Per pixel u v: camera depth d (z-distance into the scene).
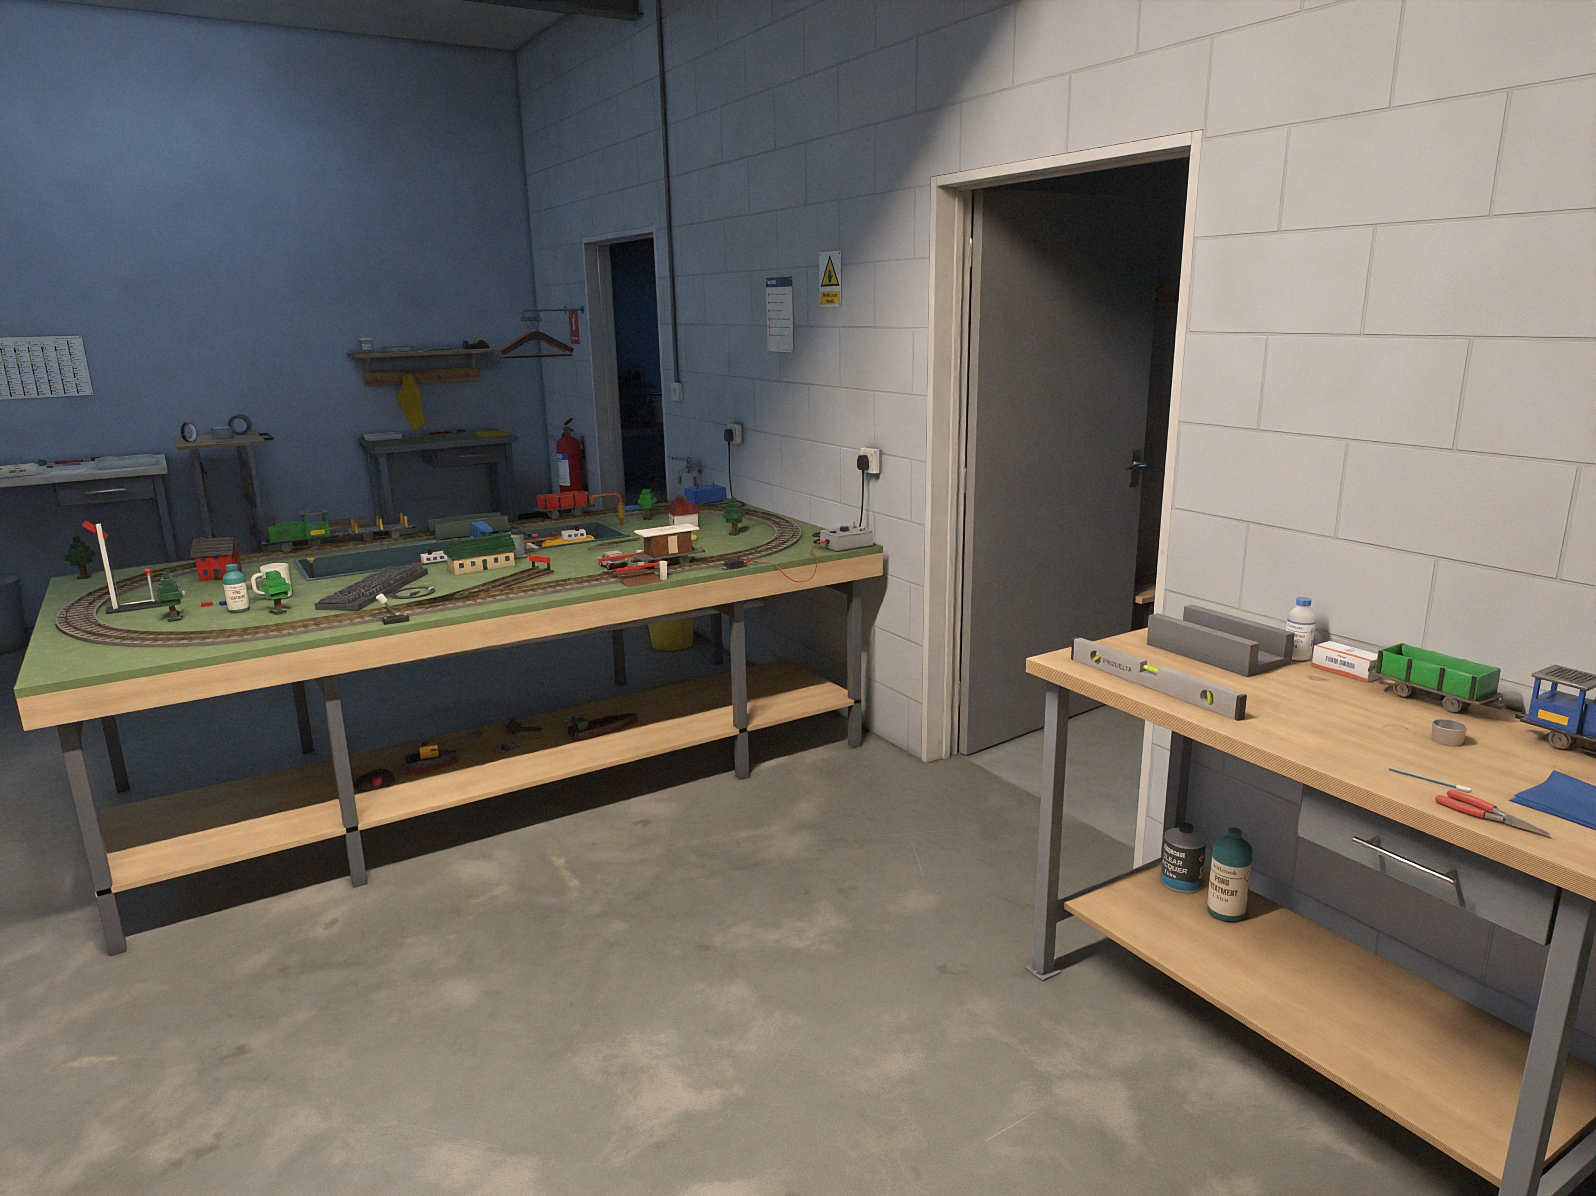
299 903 3.032
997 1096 2.248
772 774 3.803
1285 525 2.462
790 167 4.017
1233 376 2.518
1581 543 1.948
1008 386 3.627
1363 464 2.278
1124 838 3.308
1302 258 2.323
